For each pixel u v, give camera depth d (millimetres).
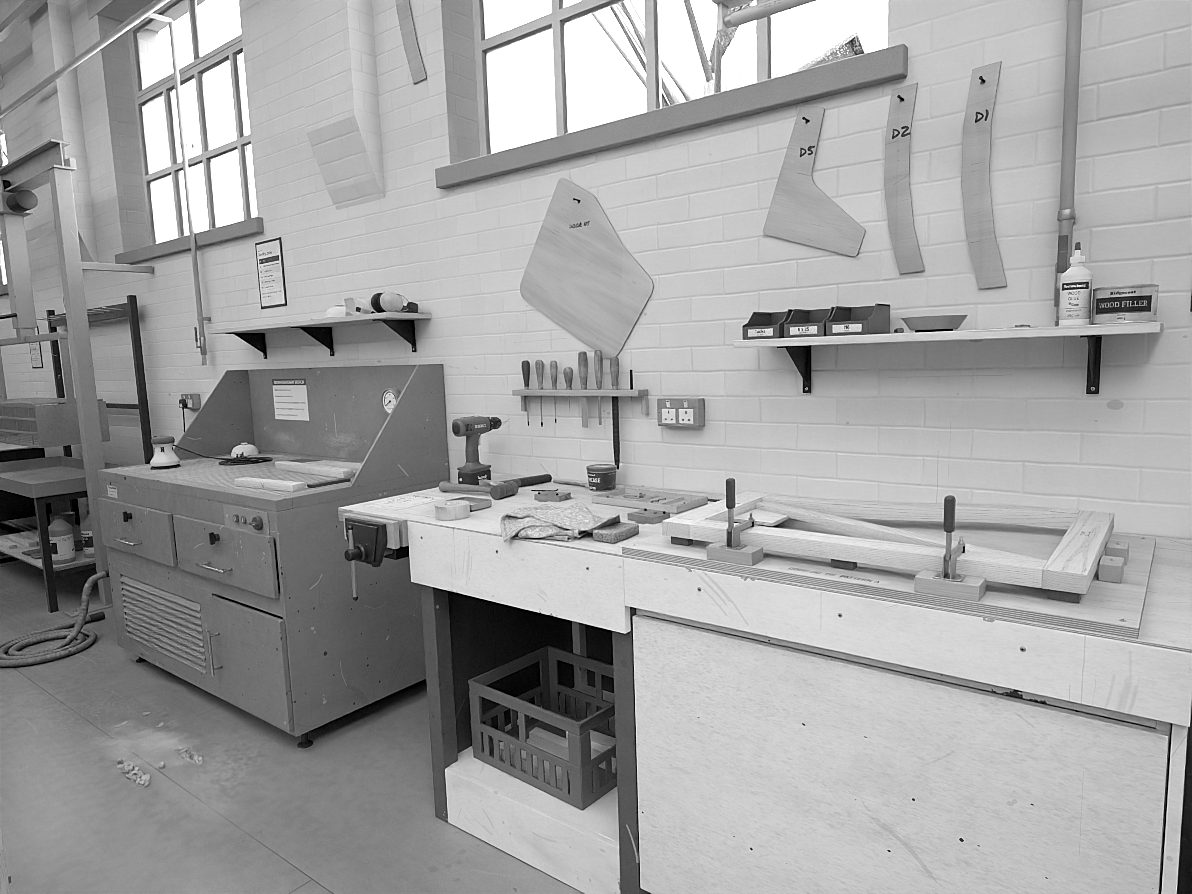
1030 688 1200
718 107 2142
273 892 1956
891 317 1956
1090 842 1195
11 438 4977
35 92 4814
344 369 3414
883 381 1988
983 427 1855
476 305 2878
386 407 3221
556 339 2655
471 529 1971
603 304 2502
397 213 3093
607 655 2640
